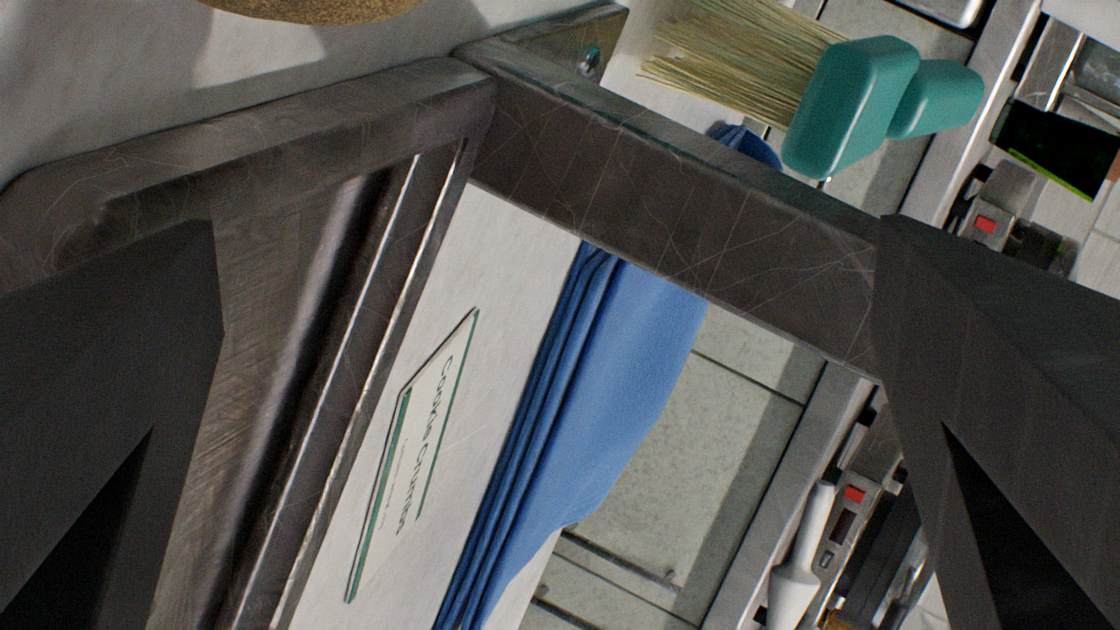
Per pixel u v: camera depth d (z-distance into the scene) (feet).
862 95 1.751
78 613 0.397
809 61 1.792
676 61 1.912
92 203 0.816
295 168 0.998
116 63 0.872
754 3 1.998
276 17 0.712
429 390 1.648
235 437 1.224
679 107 2.117
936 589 9.791
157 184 0.860
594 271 1.997
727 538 7.816
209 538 1.267
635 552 7.939
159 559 0.440
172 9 0.899
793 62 1.962
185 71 0.943
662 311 2.381
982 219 7.895
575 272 1.980
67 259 0.805
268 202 0.985
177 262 0.441
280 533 1.350
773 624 7.912
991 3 7.413
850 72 1.746
